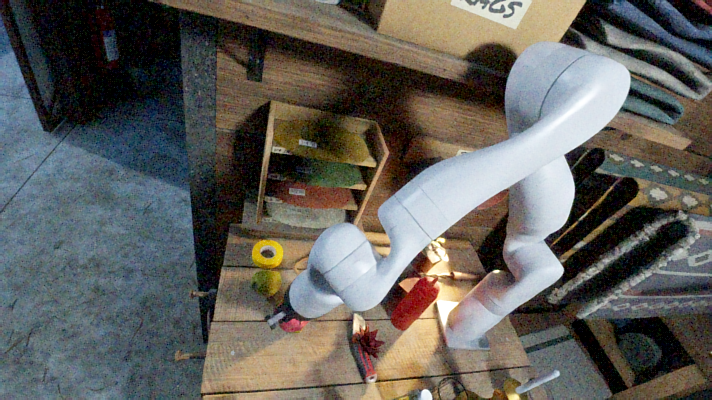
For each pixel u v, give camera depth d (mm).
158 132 2274
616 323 1602
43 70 1834
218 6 301
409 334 771
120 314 1349
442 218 329
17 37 1540
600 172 752
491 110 725
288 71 589
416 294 680
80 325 1268
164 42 3053
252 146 695
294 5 342
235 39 534
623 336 1504
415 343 758
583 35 425
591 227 807
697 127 875
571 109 291
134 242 1611
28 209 1547
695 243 558
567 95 295
